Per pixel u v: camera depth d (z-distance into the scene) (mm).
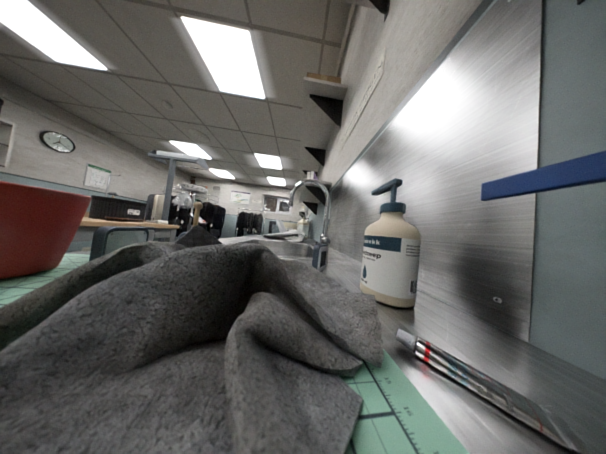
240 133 2223
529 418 59
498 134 153
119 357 54
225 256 82
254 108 1723
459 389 74
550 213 116
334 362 68
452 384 76
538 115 127
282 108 1679
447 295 185
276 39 1071
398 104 338
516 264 130
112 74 1486
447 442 51
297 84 1384
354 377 72
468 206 173
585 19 109
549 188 85
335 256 488
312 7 899
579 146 107
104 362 52
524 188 95
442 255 197
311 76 919
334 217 811
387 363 82
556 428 58
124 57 1311
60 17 1076
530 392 76
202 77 1418
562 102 116
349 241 546
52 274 143
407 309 158
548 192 118
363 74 599
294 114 1746
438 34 245
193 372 55
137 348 55
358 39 726
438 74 235
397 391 67
